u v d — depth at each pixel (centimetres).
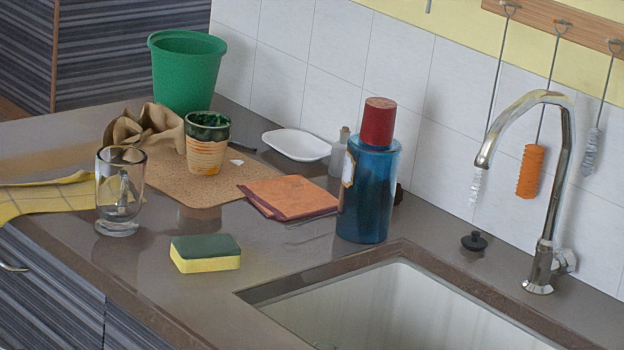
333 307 202.4
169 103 242.3
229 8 254.3
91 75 446.8
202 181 219.4
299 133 241.8
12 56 454.5
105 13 440.8
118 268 187.3
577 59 195.9
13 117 463.0
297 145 240.2
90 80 447.3
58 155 222.9
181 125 228.6
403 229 212.1
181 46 249.9
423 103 220.3
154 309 177.9
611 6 189.6
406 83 222.4
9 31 452.6
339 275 200.4
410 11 219.5
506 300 194.7
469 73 211.3
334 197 218.0
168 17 460.9
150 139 226.4
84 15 435.0
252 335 174.3
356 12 228.1
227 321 177.0
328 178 228.2
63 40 432.9
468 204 211.1
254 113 254.2
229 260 190.3
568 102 182.1
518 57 204.2
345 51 232.1
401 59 222.2
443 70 215.5
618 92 191.5
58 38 431.2
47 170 216.5
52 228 196.7
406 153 225.7
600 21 189.3
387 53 224.4
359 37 228.8
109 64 450.5
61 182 208.8
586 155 191.9
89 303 194.8
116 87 456.6
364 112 199.1
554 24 192.0
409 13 219.8
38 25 437.4
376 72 227.3
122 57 453.3
